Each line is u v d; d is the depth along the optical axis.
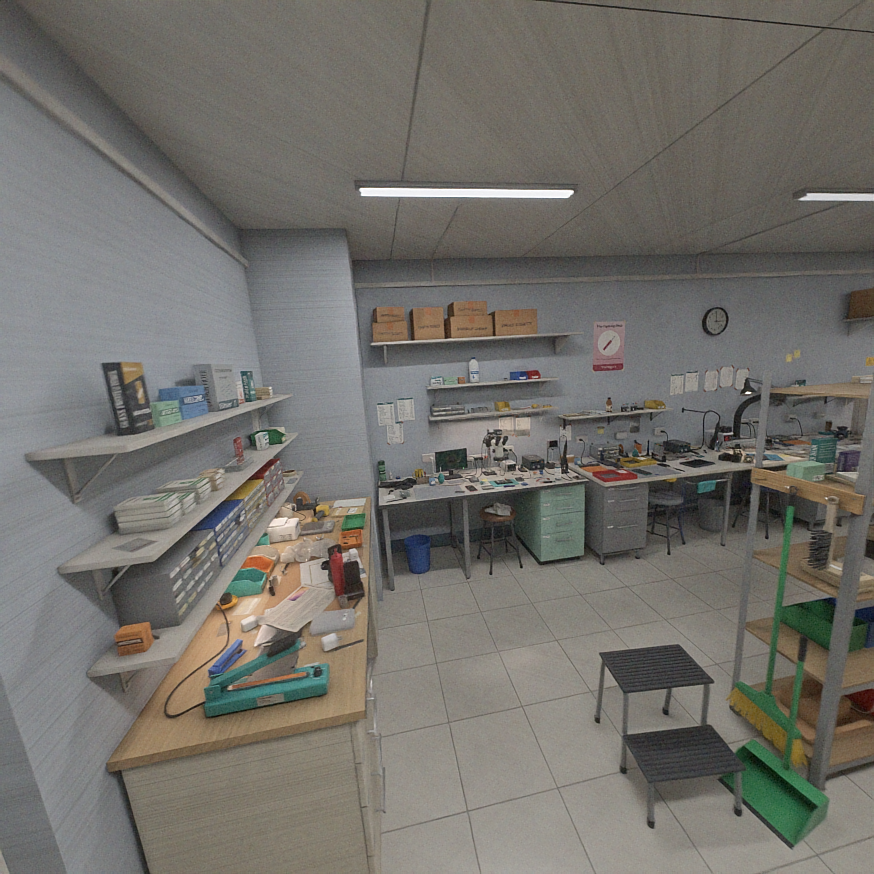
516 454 3.796
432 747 1.828
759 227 3.011
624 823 1.486
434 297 3.382
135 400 1.005
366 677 1.155
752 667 2.166
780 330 4.071
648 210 2.494
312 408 2.642
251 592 1.621
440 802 1.597
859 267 4.101
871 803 1.501
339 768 1.077
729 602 2.727
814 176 2.136
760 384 4.151
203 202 1.869
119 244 1.193
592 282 3.611
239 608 1.536
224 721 1.037
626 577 3.107
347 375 2.643
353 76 1.195
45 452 0.815
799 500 3.722
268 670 1.134
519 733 1.870
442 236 2.726
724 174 2.040
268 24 0.999
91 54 1.056
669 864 1.360
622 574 3.153
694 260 3.752
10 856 0.789
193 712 1.071
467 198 2.139
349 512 2.452
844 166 2.035
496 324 3.238
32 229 0.882
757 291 3.937
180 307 1.542
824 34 1.147
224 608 1.539
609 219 2.617
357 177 1.827
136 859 1.020
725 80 1.320
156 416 1.121
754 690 1.743
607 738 1.818
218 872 1.069
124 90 1.193
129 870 0.992
